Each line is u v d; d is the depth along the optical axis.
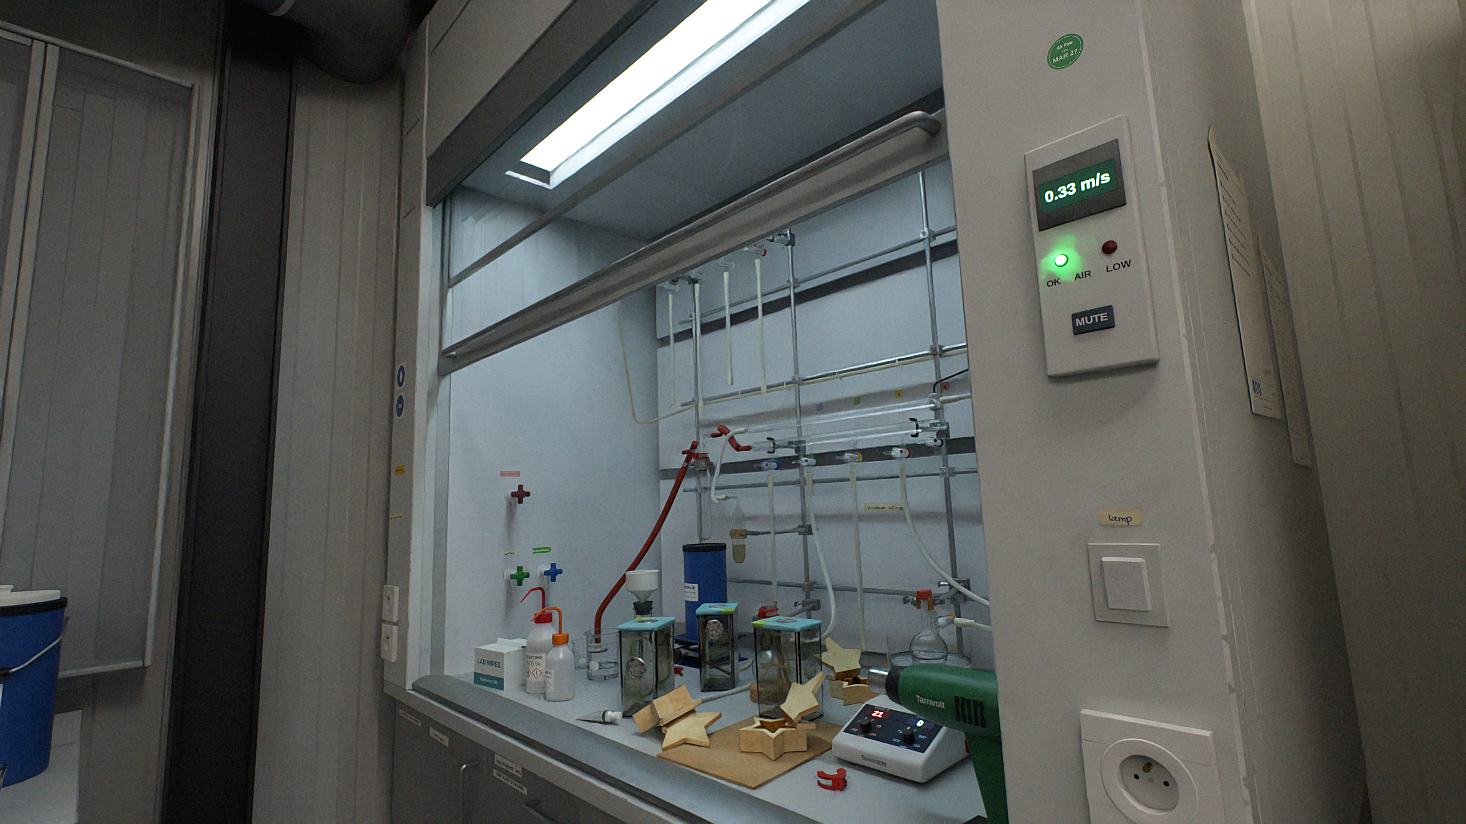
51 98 1.383
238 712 1.493
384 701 1.763
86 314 1.382
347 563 1.743
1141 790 0.484
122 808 1.395
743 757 1.055
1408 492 1.002
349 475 1.773
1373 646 1.017
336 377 1.781
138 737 1.425
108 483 1.373
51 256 1.357
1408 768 0.982
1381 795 1.000
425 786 1.511
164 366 1.460
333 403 1.768
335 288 1.806
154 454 1.429
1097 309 0.518
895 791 0.922
